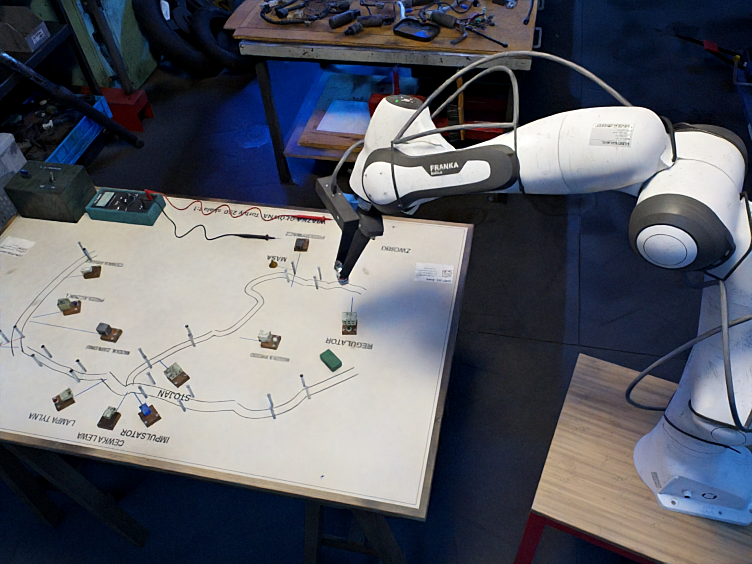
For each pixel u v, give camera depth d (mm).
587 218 2724
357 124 2940
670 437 1094
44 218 1699
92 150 3206
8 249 1637
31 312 1488
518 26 2387
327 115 3005
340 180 3000
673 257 746
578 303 2425
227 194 2983
